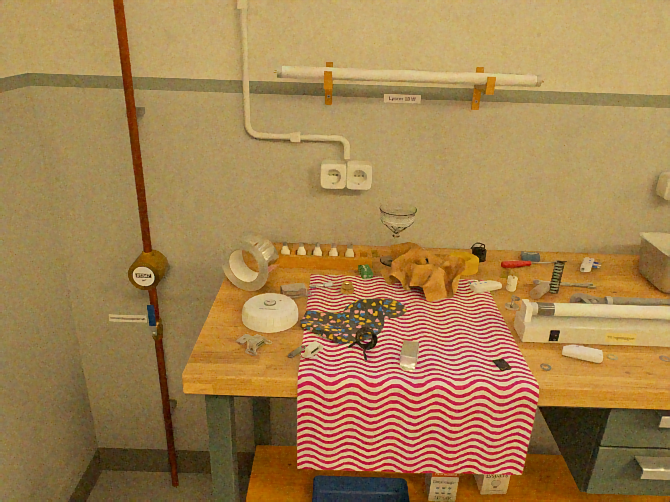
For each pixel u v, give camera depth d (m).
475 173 1.410
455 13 1.257
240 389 0.952
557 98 1.331
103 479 1.807
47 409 1.469
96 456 1.790
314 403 0.954
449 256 1.239
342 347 1.033
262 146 1.387
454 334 1.088
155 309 1.517
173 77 1.321
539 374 0.977
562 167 1.401
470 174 1.411
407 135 1.372
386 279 1.289
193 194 1.441
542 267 1.394
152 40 1.287
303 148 1.388
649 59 1.292
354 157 1.396
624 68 1.301
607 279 1.342
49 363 1.471
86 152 1.399
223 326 1.089
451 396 0.944
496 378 0.956
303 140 1.380
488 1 1.246
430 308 1.179
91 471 1.756
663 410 0.990
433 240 1.487
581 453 1.118
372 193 1.435
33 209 1.368
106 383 1.695
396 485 1.530
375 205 1.448
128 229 1.484
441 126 1.362
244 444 1.790
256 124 1.365
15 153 1.284
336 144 1.383
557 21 1.261
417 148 1.385
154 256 1.456
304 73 1.210
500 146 1.381
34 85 1.332
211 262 1.522
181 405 1.727
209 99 1.341
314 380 0.941
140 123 1.367
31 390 1.387
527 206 1.445
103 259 1.522
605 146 1.378
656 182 1.414
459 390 0.941
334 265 1.339
